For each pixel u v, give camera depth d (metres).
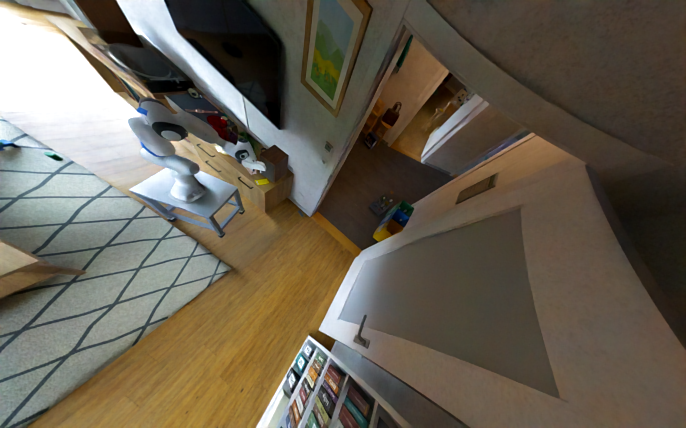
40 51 2.296
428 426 0.900
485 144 3.865
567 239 0.686
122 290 1.645
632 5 0.667
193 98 1.828
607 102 0.760
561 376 0.521
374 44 0.953
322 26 1.032
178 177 1.389
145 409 1.477
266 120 1.751
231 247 2.007
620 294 0.543
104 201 1.862
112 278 1.658
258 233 2.172
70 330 1.517
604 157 0.823
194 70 1.924
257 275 1.974
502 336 0.647
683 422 0.426
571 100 0.781
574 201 0.761
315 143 1.554
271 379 1.707
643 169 0.811
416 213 2.773
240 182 1.956
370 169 3.587
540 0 0.708
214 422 1.538
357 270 2.075
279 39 1.221
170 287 1.722
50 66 2.261
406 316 1.000
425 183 4.072
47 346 1.476
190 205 1.536
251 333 1.770
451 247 1.062
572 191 0.794
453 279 0.908
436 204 2.435
